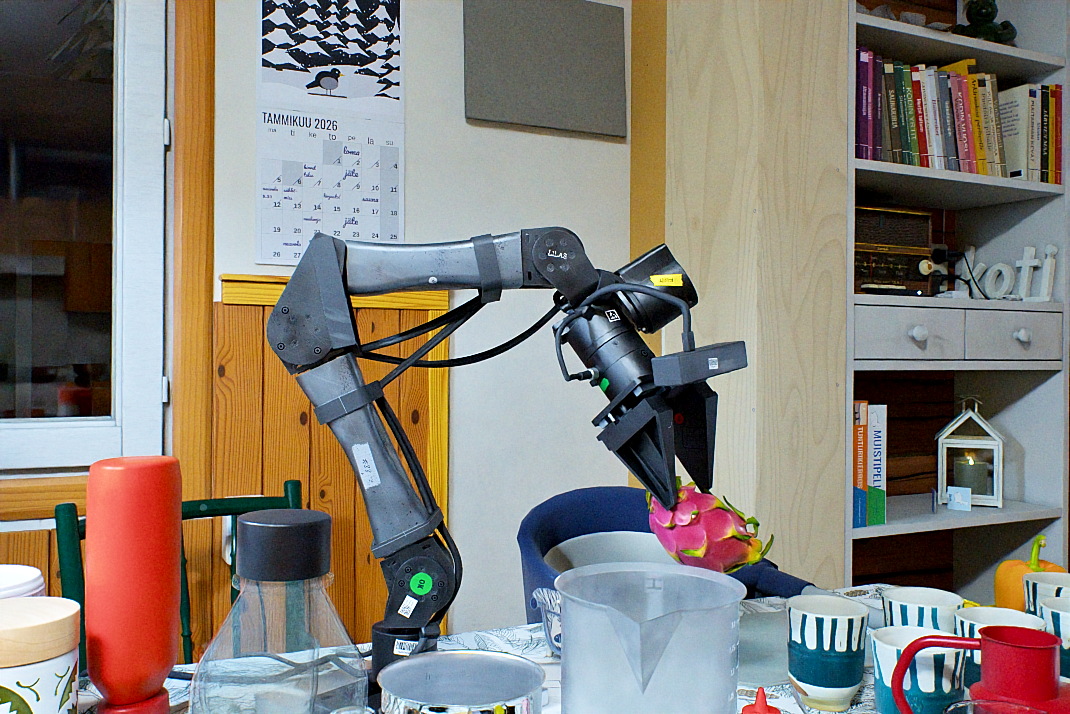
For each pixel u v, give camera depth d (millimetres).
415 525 921
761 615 1298
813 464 1840
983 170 2073
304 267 905
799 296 1823
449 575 927
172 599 889
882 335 1925
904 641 898
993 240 2335
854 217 1888
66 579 1395
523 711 604
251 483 1789
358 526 1880
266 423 1801
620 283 902
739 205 1823
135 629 852
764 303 1786
